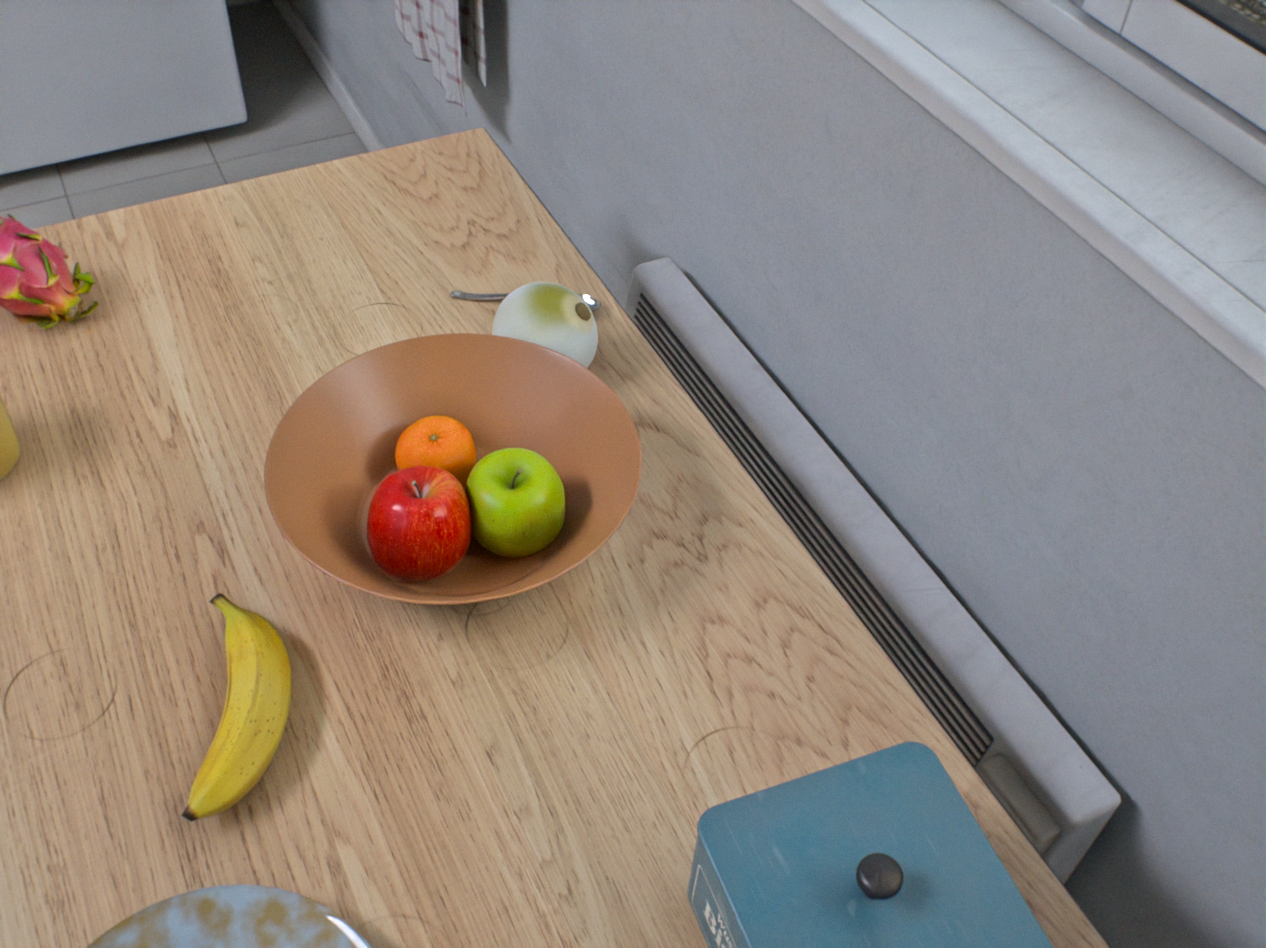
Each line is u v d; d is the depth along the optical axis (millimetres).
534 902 738
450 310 1114
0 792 769
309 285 1130
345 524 912
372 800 779
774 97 1125
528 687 842
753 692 848
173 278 1128
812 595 909
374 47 2346
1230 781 857
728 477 987
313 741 806
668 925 732
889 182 1007
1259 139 799
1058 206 796
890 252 1035
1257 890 864
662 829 774
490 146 1303
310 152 2600
